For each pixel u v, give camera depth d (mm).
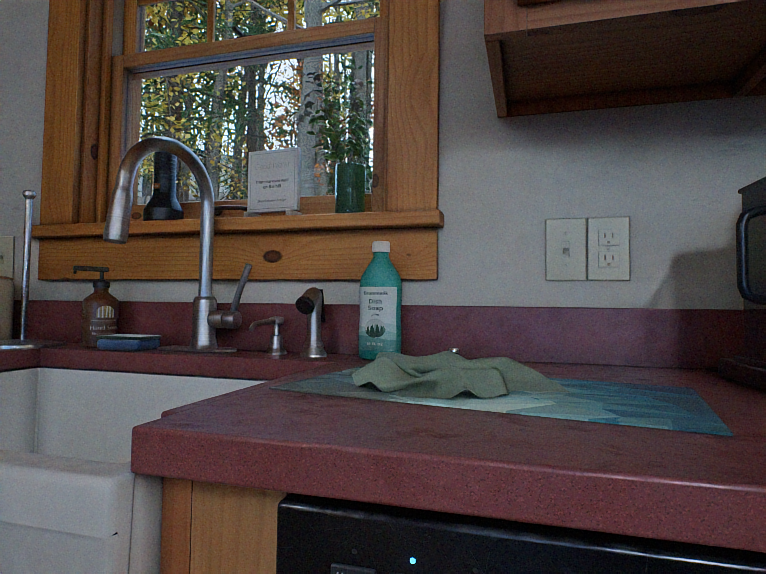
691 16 673
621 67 819
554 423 439
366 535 364
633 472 311
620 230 901
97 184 1283
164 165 1155
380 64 1112
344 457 358
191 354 978
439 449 355
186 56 1253
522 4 662
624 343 878
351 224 992
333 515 371
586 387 621
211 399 527
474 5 999
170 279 1142
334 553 370
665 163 892
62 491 406
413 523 356
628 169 908
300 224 1022
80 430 1012
